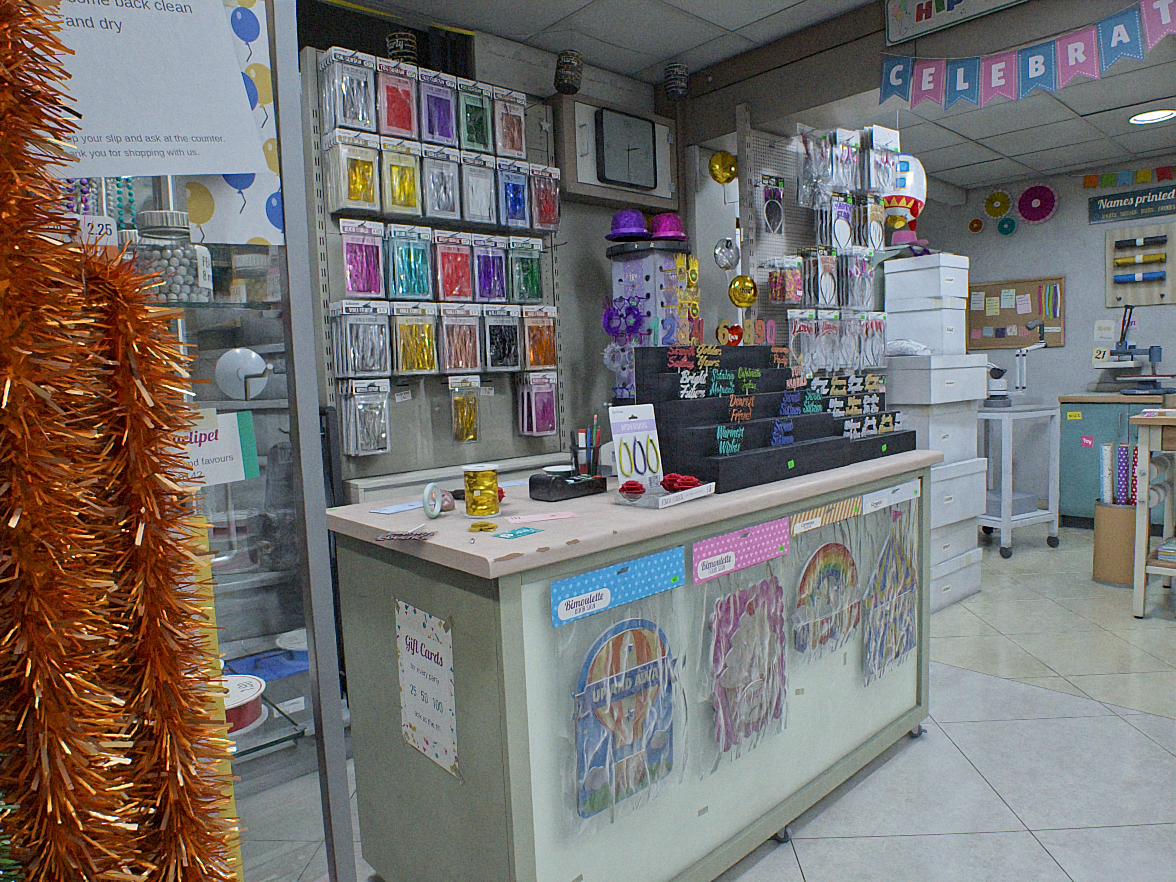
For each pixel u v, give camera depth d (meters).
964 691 2.664
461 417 2.646
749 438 1.854
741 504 1.627
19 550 0.412
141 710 0.512
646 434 1.763
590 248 3.291
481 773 1.327
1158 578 3.845
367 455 2.549
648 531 1.435
